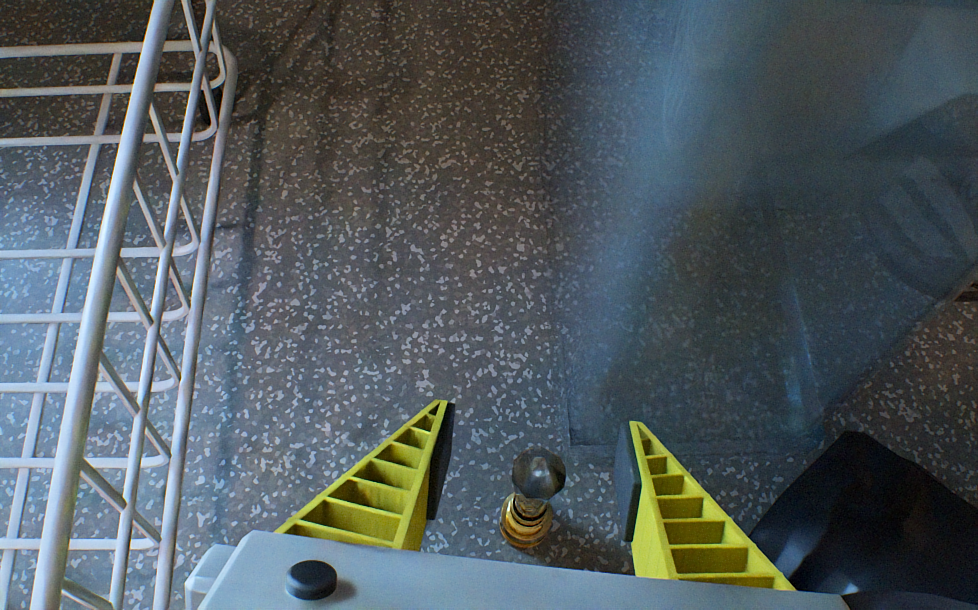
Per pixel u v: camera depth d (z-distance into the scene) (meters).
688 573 0.150
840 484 0.317
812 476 0.319
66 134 0.401
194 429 0.335
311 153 0.401
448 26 0.443
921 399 0.354
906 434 0.346
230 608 0.093
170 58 0.426
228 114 0.380
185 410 0.313
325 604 0.096
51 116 0.406
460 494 0.327
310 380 0.347
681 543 0.160
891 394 0.354
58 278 0.364
